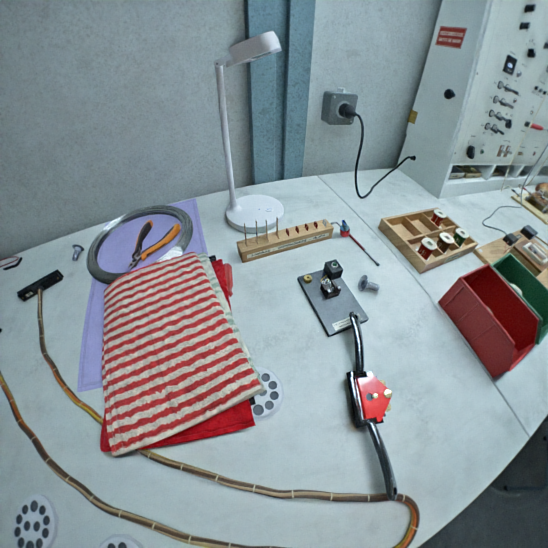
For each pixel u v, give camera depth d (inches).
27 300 14.46
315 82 19.28
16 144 12.94
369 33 16.41
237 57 8.88
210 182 24.06
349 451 9.52
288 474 8.92
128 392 9.92
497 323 10.62
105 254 17.79
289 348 13.10
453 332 13.50
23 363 11.19
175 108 17.15
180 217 19.95
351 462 9.17
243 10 12.86
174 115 17.57
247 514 7.73
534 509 24.21
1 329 12.46
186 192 23.82
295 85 18.04
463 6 12.30
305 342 13.35
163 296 13.70
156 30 12.05
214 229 19.75
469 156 21.27
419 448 9.30
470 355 12.37
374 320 14.25
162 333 12.11
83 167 17.23
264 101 18.41
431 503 7.55
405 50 18.32
